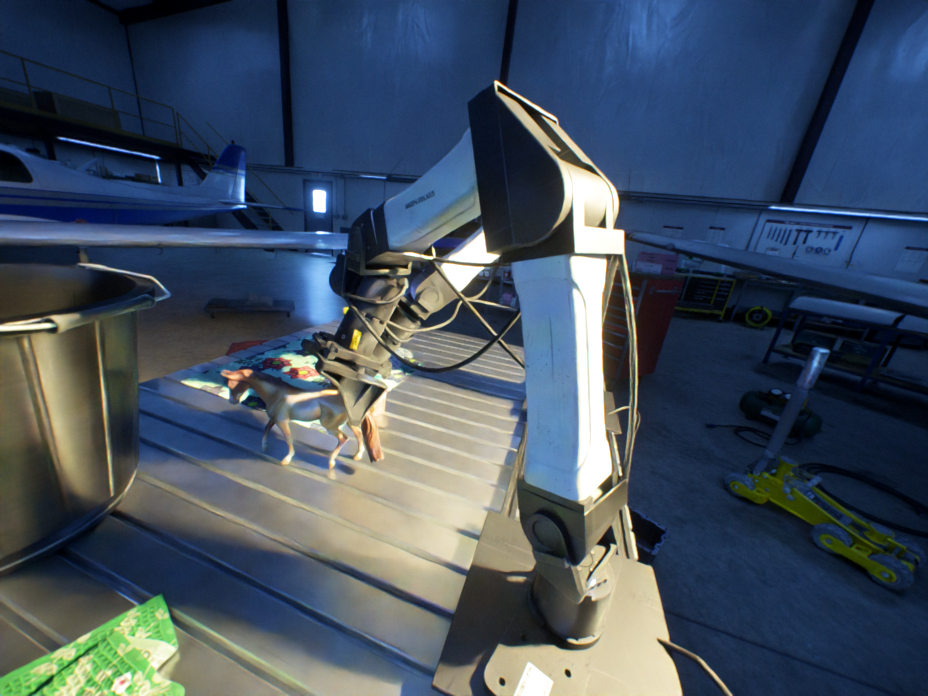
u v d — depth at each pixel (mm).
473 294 7141
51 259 6011
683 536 1654
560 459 275
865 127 6526
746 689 1093
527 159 236
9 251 6275
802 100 6692
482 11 7910
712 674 290
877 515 1947
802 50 6501
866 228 6713
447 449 613
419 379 864
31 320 274
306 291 5762
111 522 405
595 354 270
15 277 442
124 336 379
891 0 6000
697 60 6987
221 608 332
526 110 288
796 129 6830
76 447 347
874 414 3338
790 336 6507
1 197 3541
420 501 486
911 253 6612
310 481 500
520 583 360
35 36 9322
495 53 8058
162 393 678
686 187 7640
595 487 281
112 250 7539
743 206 7208
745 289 7602
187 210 6247
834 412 3280
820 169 6881
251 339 3463
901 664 1212
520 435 674
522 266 266
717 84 7004
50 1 9445
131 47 11171
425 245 409
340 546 407
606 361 3122
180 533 401
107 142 9307
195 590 345
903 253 6647
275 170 10460
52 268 453
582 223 240
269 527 421
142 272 5804
